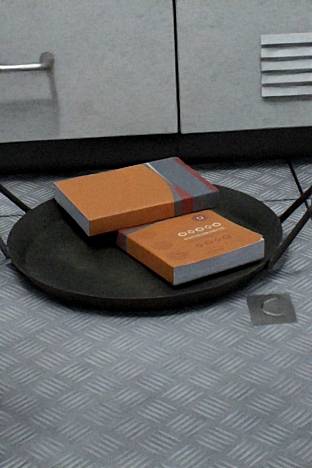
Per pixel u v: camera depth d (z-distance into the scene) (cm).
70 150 196.2
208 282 156.2
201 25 182.8
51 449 121.3
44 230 174.3
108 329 145.6
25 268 162.2
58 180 193.9
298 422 123.8
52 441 122.7
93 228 164.5
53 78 184.7
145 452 120.1
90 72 184.6
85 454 120.2
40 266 163.1
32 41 182.5
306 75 185.9
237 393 130.1
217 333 143.4
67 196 171.5
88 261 164.0
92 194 171.8
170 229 165.7
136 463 118.3
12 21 181.4
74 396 131.1
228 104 187.2
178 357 138.4
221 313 148.2
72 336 144.3
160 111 187.2
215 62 184.9
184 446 120.8
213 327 144.9
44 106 186.1
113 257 164.8
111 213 165.4
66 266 162.7
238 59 184.9
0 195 188.8
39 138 187.8
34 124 187.0
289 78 185.9
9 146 195.5
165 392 131.1
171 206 168.8
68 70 184.3
